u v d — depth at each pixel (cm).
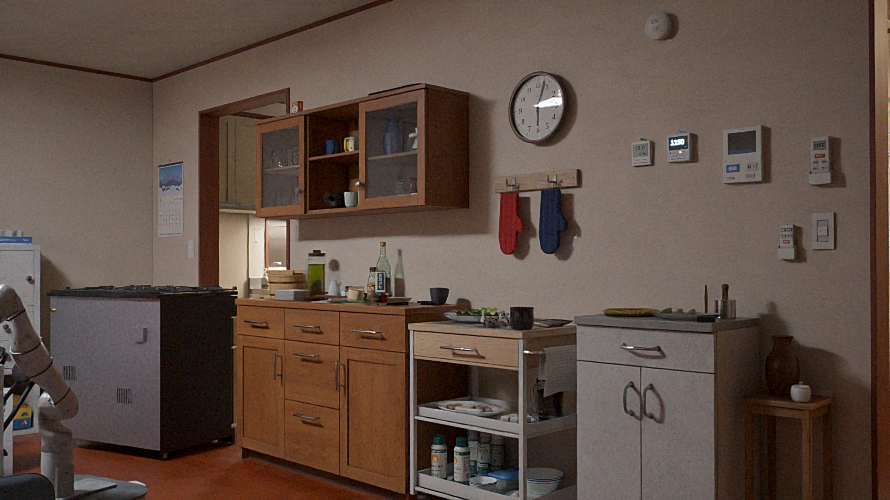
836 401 261.4
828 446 258.4
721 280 288.8
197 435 451.9
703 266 293.6
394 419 350.7
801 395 249.7
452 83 382.3
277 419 412.8
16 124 530.7
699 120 294.9
